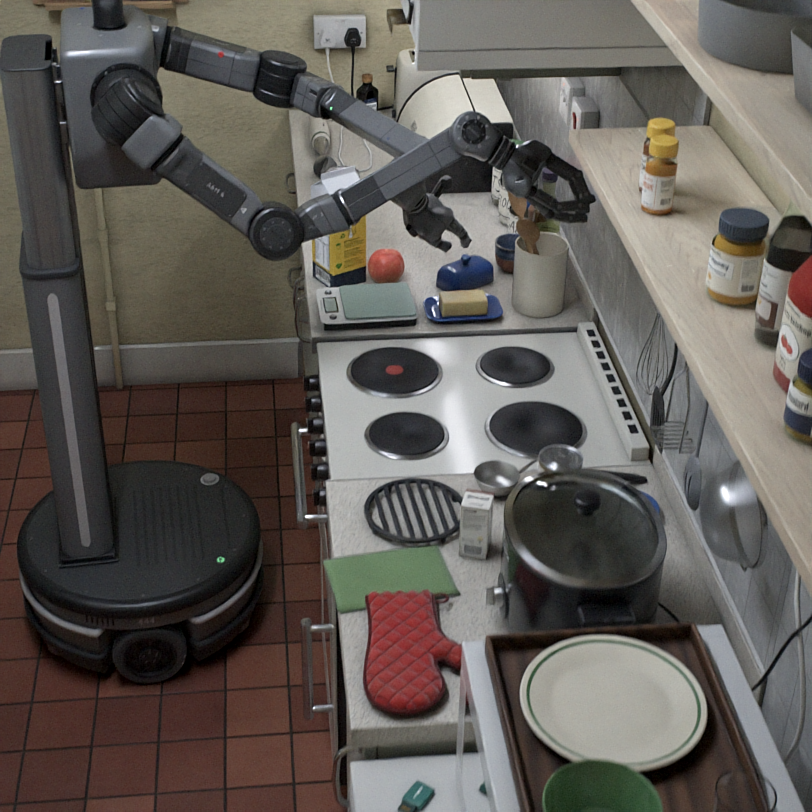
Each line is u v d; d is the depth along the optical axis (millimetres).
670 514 2425
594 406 2728
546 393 2766
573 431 2639
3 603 3559
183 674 3352
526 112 3625
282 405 4358
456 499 2444
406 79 3805
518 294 3000
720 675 1777
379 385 2767
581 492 2077
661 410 2250
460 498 2426
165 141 2582
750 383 1536
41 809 3001
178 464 3632
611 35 2109
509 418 2673
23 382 4400
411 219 2895
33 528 3397
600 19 2094
